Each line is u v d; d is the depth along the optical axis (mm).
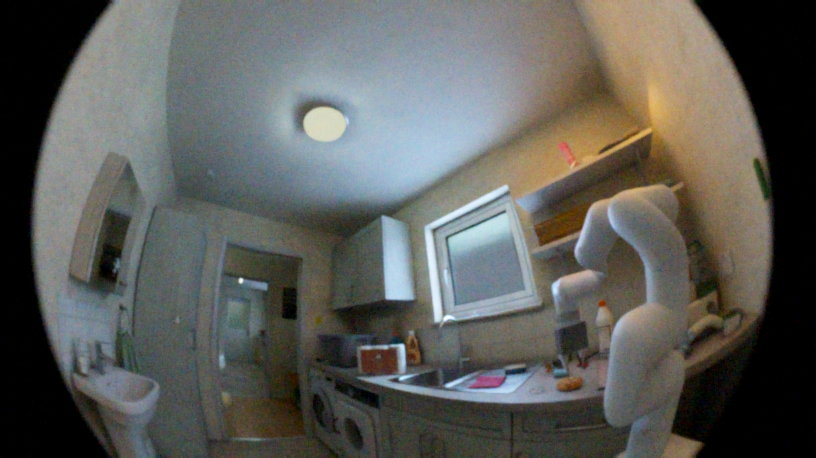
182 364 858
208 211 1770
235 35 597
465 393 757
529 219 1276
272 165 1506
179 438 513
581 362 481
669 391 99
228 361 4650
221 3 407
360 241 2138
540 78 967
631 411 124
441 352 1522
